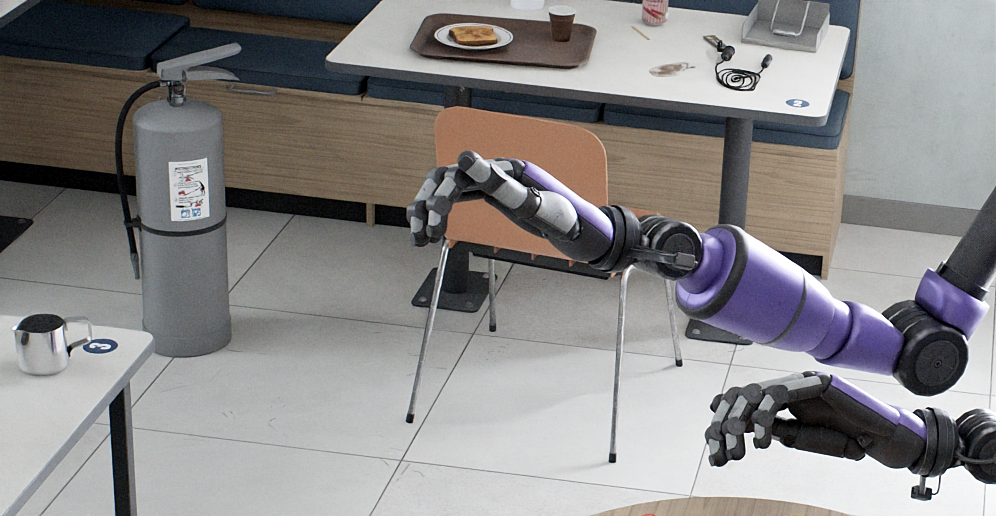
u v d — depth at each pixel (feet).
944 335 10.137
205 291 16.842
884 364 10.086
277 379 16.785
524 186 8.913
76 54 19.029
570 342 17.808
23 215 19.158
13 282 17.925
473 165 8.660
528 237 15.699
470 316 18.086
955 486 16.177
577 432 16.429
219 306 17.012
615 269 9.285
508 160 8.930
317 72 18.959
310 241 19.179
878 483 16.117
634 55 17.270
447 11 17.878
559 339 17.840
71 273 18.175
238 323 17.598
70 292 17.848
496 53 16.991
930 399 17.434
